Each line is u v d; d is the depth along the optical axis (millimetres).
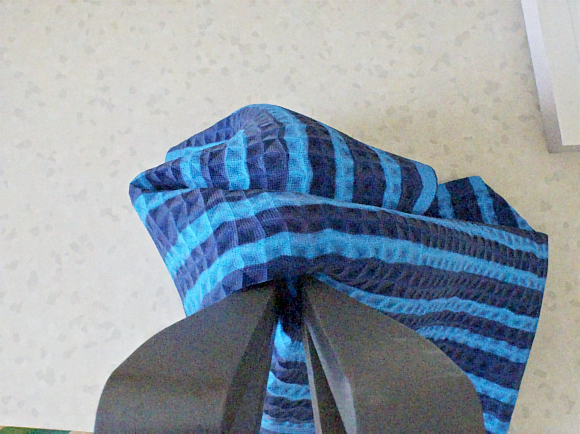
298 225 125
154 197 142
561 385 221
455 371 73
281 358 142
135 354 79
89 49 255
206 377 72
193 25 257
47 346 227
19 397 222
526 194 238
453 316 196
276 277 120
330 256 126
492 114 246
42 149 245
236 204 130
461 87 249
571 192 238
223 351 82
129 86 251
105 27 258
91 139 246
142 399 68
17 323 229
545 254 211
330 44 255
